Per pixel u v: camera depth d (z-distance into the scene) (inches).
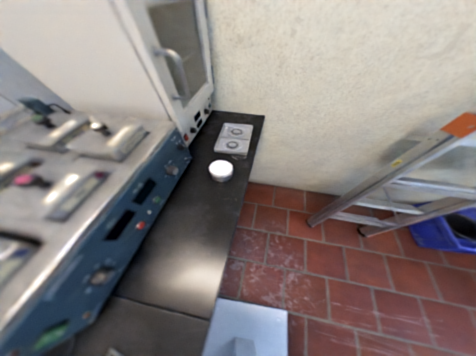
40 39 9.41
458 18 12.39
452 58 14.67
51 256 6.66
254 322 32.34
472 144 17.03
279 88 20.61
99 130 9.32
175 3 13.35
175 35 15.58
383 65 16.17
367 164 32.57
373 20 13.34
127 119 12.89
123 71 10.42
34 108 12.19
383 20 13.24
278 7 13.67
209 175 17.26
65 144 10.44
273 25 14.85
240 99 23.36
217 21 15.34
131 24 7.86
